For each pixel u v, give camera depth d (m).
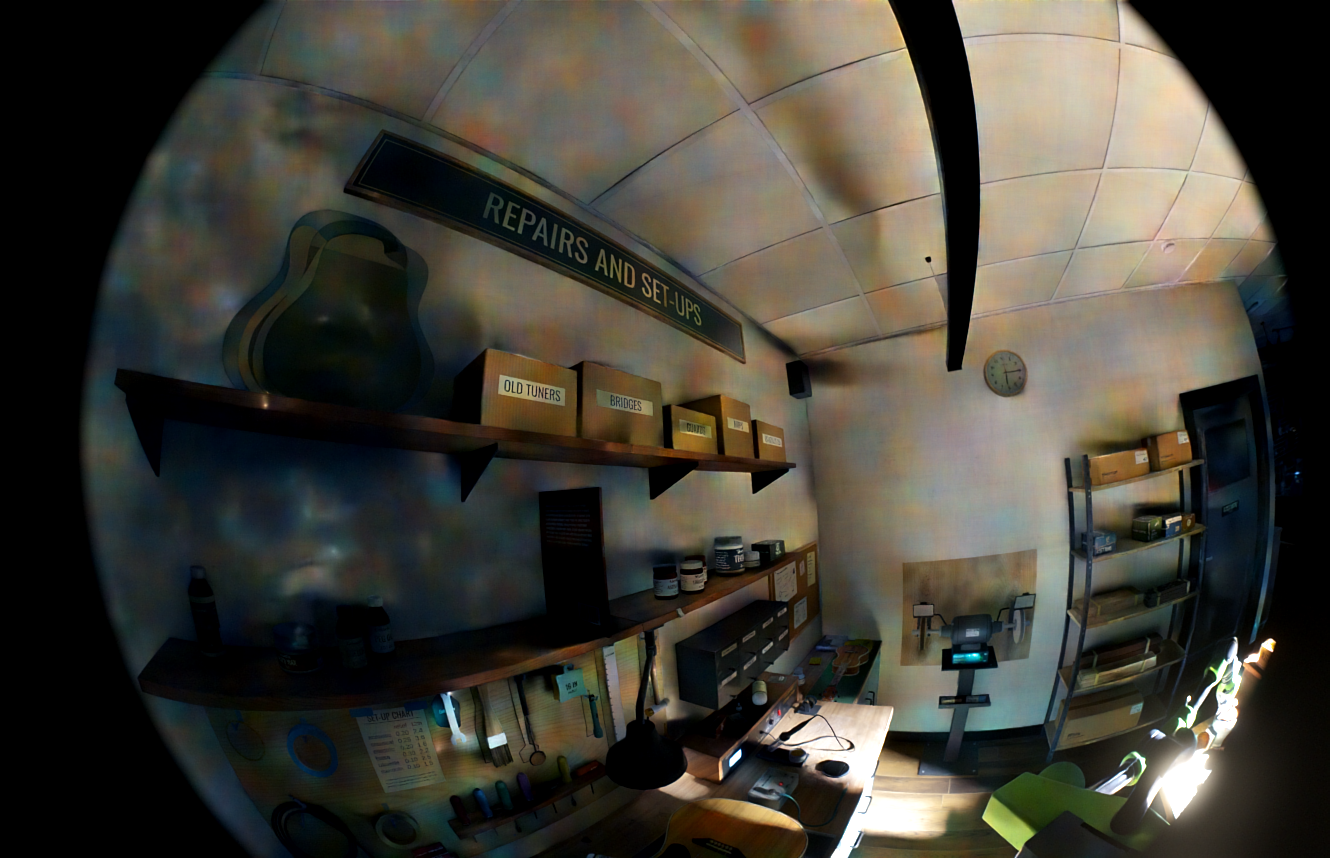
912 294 1.678
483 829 0.389
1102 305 1.300
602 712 0.810
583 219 1.064
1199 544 0.656
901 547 2.068
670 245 1.325
